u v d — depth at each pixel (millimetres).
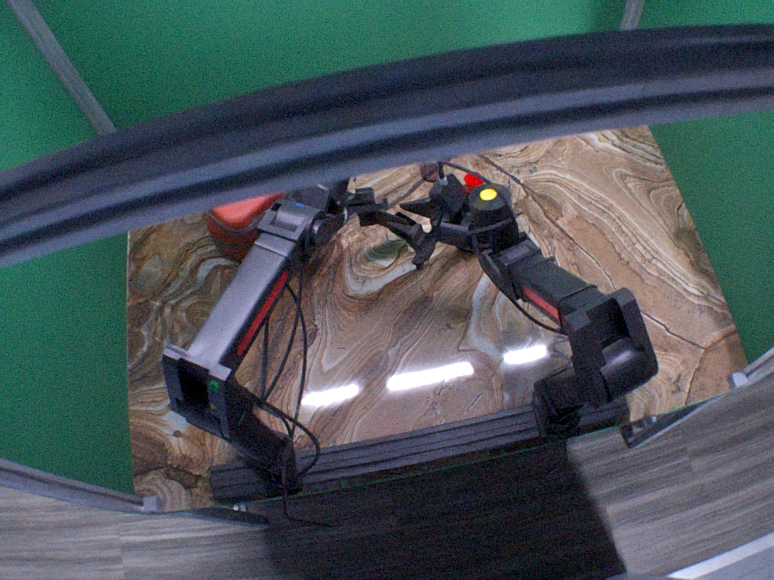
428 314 1154
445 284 1177
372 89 211
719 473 1681
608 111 218
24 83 883
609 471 1729
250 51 1132
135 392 1136
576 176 1254
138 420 1112
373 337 1144
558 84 202
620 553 1620
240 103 210
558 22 1199
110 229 223
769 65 202
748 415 1744
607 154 1272
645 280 1143
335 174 223
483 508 1723
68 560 1724
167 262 1253
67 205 203
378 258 1212
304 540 1724
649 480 1702
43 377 835
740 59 203
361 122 201
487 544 1677
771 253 908
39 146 928
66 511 1798
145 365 1159
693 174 1137
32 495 1826
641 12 1153
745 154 924
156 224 1298
